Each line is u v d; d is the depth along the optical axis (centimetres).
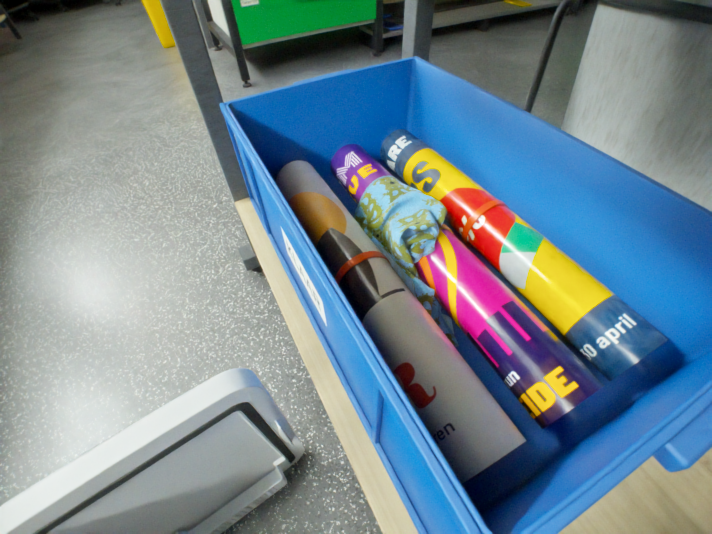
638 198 34.0
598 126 65.5
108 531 32.7
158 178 113.4
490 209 47.6
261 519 50.5
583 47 177.3
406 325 36.2
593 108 64.5
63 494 24.7
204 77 49.4
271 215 47.0
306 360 43.9
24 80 196.8
